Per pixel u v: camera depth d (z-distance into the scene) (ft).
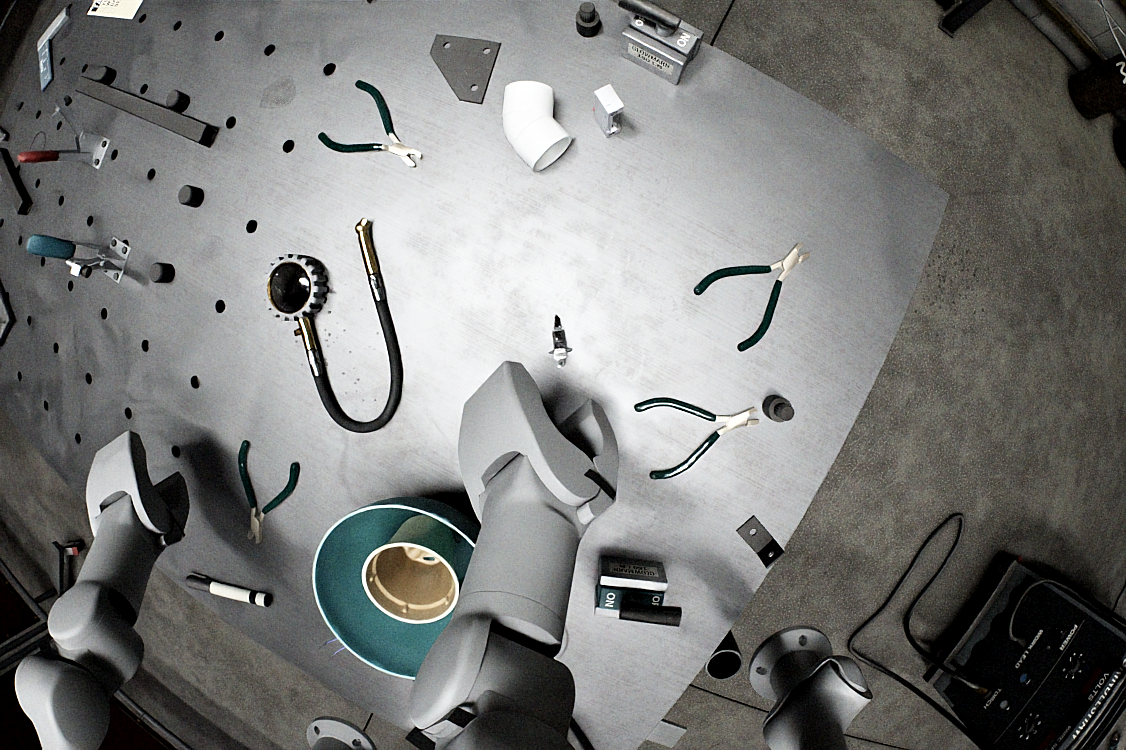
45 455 2.058
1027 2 3.507
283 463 1.909
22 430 2.068
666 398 1.747
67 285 1.949
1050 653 2.856
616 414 1.788
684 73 1.660
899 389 4.381
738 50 4.222
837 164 1.643
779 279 1.680
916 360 4.341
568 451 1.195
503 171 1.744
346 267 1.818
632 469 1.800
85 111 1.866
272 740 5.366
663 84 1.670
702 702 4.818
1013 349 4.219
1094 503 4.222
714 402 1.757
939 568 4.486
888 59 4.076
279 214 1.822
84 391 1.986
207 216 1.849
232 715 5.390
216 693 5.373
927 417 4.376
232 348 1.886
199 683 5.388
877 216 1.647
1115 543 4.209
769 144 1.659
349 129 1.772
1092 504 4.226
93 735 0.773
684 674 1.857
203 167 1.833
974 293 4.220
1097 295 4.022
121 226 1.892
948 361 4.309
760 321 1.720
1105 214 3.900
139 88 1.829
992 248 4.153
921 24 3.979
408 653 1.628
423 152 1.759
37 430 2.051
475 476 1.271
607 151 1.710
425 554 1.856
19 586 4.476
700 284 1.701
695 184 1.696
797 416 1.737
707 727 4.844
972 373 4.292
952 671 3.532
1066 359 4.147
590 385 1.786
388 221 1.791
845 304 1.687
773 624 4.681
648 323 1.752
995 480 4.352
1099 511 4.218
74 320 1.960
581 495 1.131
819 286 1.690
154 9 1.789
